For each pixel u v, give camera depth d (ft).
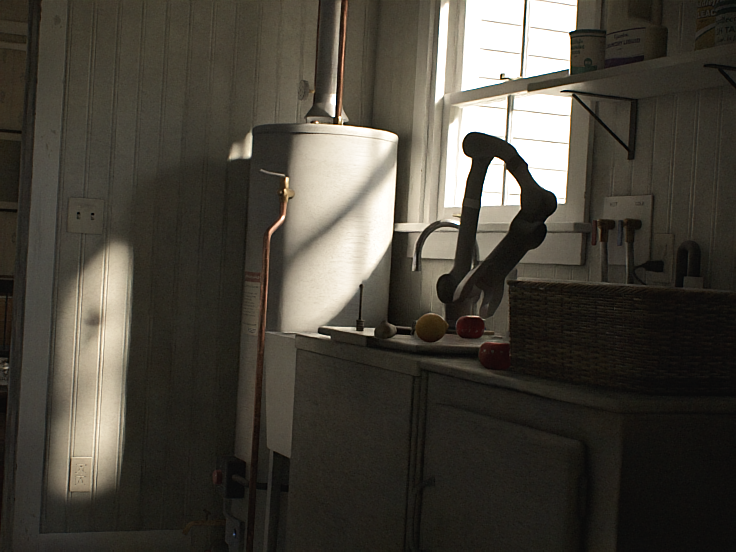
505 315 12.219
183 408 14.468
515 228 10.045
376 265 13.499
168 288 14.352
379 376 9.027
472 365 8.168
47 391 13.856
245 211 14.682
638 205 10.325
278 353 12.151
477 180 10.372
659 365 6.676
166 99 14.271
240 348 14.713
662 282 10.021
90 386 14.040
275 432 12.252
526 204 9.971
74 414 13.981
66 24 13.806
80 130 13.904
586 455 6.725
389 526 8.764
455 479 7.785
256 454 12.868
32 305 13.704
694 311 6.751
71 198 13.872
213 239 14.542
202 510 14.597
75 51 13.854
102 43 13.967
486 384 7.731
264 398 13.347
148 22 14.161
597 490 6.619
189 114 14.382
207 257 14.521
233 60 14.565
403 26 14.606
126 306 14.170
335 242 13.208
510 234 9.995
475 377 7.754
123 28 14.053
